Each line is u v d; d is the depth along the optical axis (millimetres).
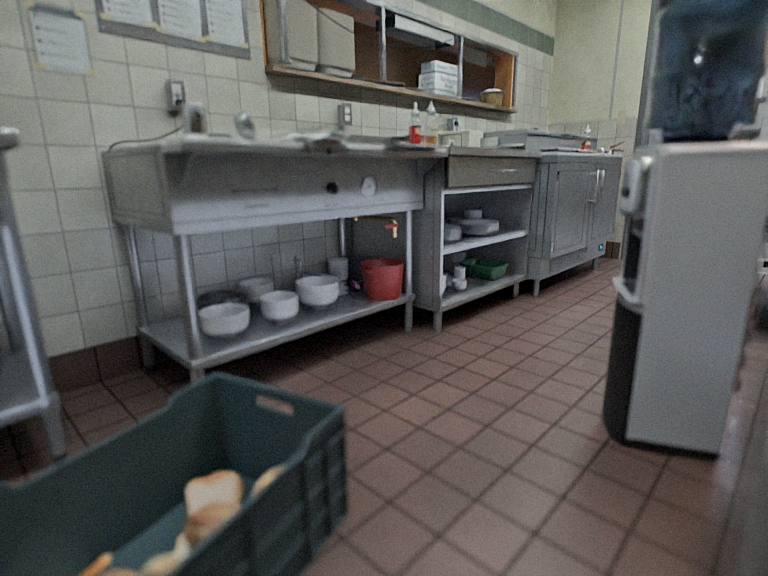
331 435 941
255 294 1969
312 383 1701
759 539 246
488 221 2641
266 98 2064
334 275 2237
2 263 1414
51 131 1513
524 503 1069
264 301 1730
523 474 1171
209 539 648
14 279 1075
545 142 2813
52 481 811
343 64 2228
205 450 1129
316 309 1963
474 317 2439
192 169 1289
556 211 2627
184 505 1070
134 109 1682
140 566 904
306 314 1895
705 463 1203
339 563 913
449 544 955
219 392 1142
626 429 1258
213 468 1159
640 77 3582
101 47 1576
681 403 1192
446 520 1021
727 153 1028
